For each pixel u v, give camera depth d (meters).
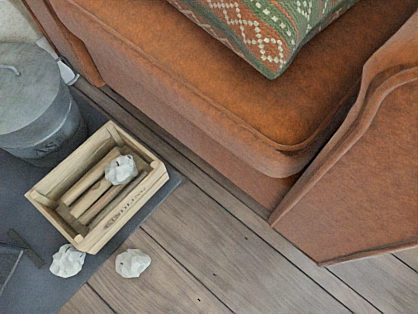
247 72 0.354
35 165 0.772
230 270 0.674
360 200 0.300
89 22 0.417
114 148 0.740
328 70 0.357
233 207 0.729
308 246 0.511
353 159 0.260
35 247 0.693
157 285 0.664
